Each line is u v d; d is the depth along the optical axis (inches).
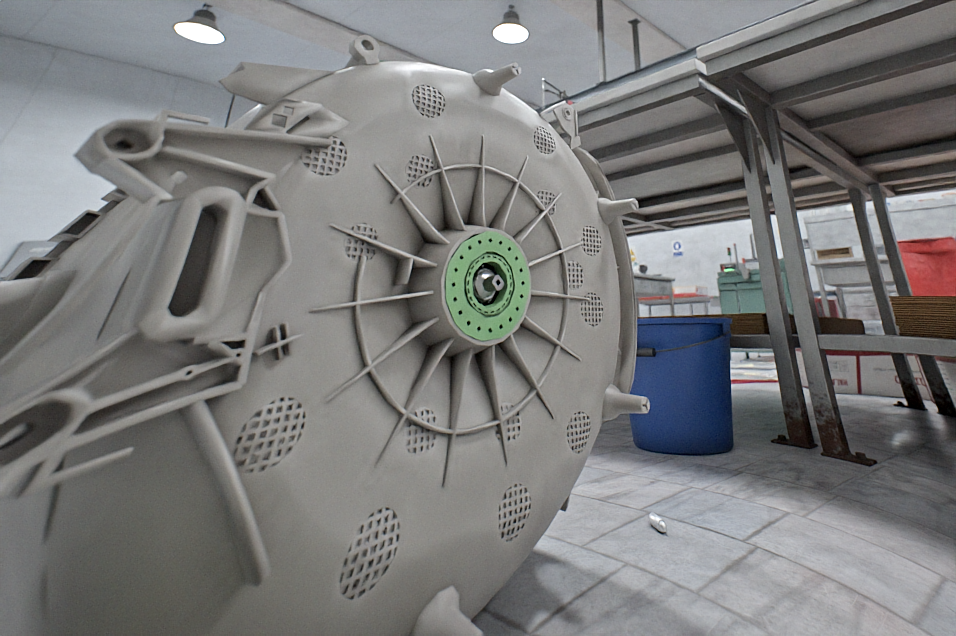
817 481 37.19
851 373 88.42
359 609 15.12
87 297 15.56
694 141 69.45
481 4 254.70
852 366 88.77
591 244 24.81
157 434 13.53
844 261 199.74
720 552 25.59
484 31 277.05
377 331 17.08
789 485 35.81
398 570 15.65
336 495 14.93
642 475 37.24
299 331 15.20
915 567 27.54
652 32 275.75
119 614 13.48
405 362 17.60
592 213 25.39
